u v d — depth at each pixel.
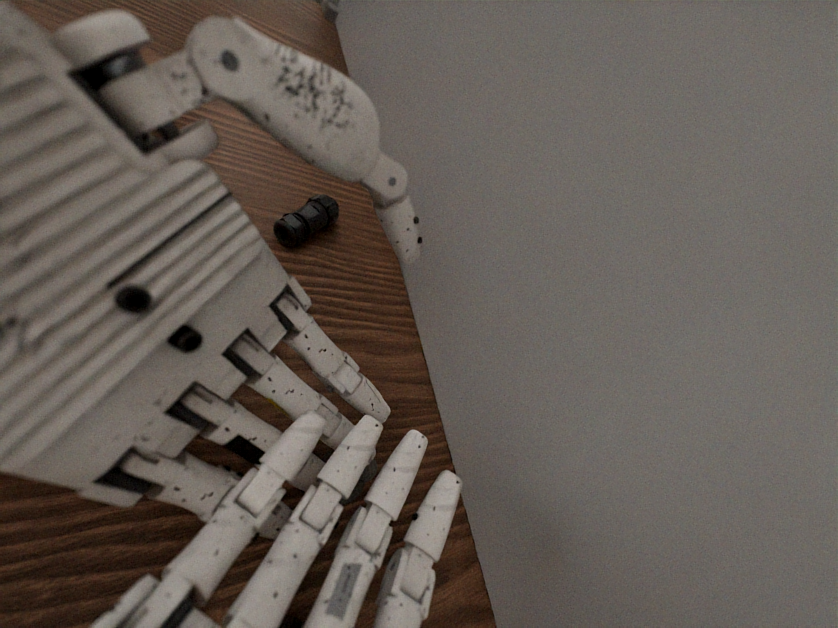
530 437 0.201
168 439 0.092
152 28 0.306
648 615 0.147
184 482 0.099
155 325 0.077
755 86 0.128
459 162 0.269
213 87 0.073
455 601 0.207
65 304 0.063
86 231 0.063
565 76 0.196
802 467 0.113
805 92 0.117
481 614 0.211
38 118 0.056
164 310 0.077
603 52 0.178
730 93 0.134
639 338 0.157
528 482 0.200
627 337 0.161
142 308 0.071
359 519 0.115
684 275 0.144
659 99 0.155
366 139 0.096
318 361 0.134
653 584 0.146
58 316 0.063
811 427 0.112
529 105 0.216
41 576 0.128
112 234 0.067
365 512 0.119
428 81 0.311
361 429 0.130
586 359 0.176
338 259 0.293
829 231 0.111
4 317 0.057
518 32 0.227
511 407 0.214
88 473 0.076
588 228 0.180
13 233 0.057
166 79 0.071
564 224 0.191
